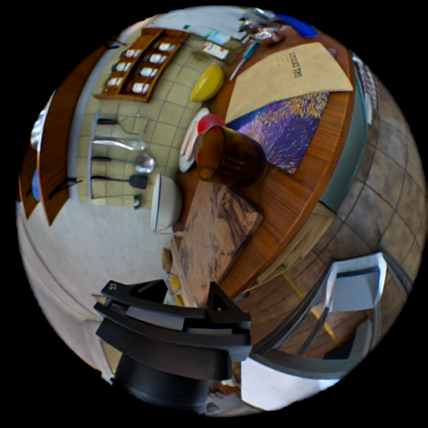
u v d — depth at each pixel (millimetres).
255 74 182
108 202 531
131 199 600
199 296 294
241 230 191
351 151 256
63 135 161
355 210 553
